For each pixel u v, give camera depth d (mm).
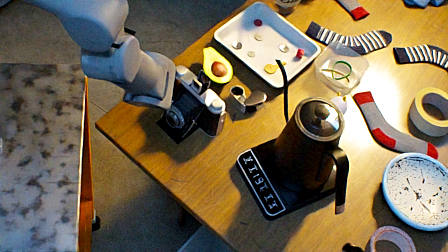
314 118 1172
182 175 1273
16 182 1214
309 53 1512
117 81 898
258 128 1369
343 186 1164
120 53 870
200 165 1293
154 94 1022
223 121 1308
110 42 834
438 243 1275
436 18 1670
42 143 1273
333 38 1547
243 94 1384
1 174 1218
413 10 1673
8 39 2378
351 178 1333
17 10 2468
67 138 1289
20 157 1247
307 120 1166
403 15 1654
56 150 1269
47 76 1370
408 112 1463
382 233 1231
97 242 1974
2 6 2469
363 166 1356
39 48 2376
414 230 1284
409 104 1478
